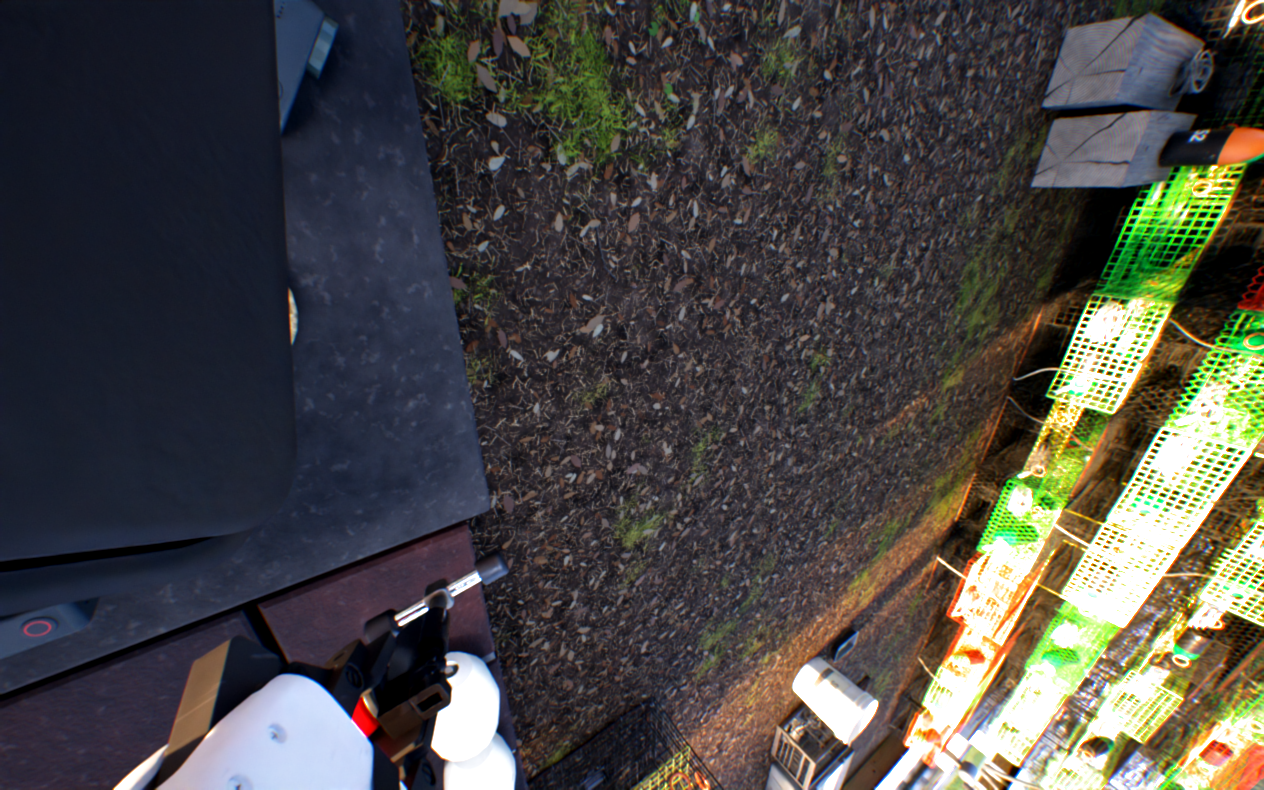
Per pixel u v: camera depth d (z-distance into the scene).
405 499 0.444
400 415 0.411
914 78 1.376
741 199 1.184
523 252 0.924
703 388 1.379
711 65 0.997
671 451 1.407
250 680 0.145
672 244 1.118
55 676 0.354
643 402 1.264
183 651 0.389
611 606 1.537
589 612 1.484
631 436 1.288
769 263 1.332
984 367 2.652
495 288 0.921
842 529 2.383
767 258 1.320
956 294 2.088
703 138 1.054
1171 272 3.064
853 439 2.067
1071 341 2.914
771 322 1.438
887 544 2.893
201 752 0.112
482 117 0.796
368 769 0.144
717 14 0.960
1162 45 1.762
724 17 0.972
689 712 2.203
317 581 0.435
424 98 0.741
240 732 0.116
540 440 1.122
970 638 4.796
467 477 0.473
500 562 0.282
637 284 1.106
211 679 0.137
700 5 0.933
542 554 1.270
